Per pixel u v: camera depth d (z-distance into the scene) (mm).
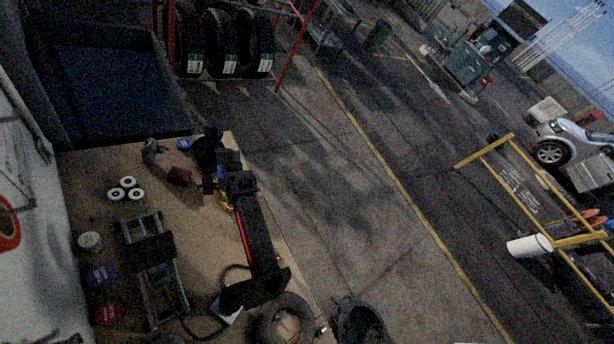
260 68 2401
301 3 3810
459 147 4722
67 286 548
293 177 2399
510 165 5525
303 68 3597
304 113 3030
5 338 285
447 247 2925
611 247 3041
